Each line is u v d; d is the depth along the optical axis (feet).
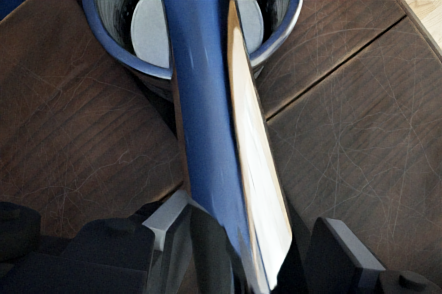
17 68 0.583
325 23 0.596
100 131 0.579
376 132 0.587
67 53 0.586
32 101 0.580
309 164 0.582
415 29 0.600
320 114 0.587
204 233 0.239
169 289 0.211
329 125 0.586
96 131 0.579
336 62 0.592
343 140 0.585
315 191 0.579
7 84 0.581
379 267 0.190
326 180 0.581
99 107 0.581
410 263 0.574
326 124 0.586
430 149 0.586
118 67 0.586
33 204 0.570
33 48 0.586
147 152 0.578
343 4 0.599
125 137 0.579
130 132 0.580
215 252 0.231
